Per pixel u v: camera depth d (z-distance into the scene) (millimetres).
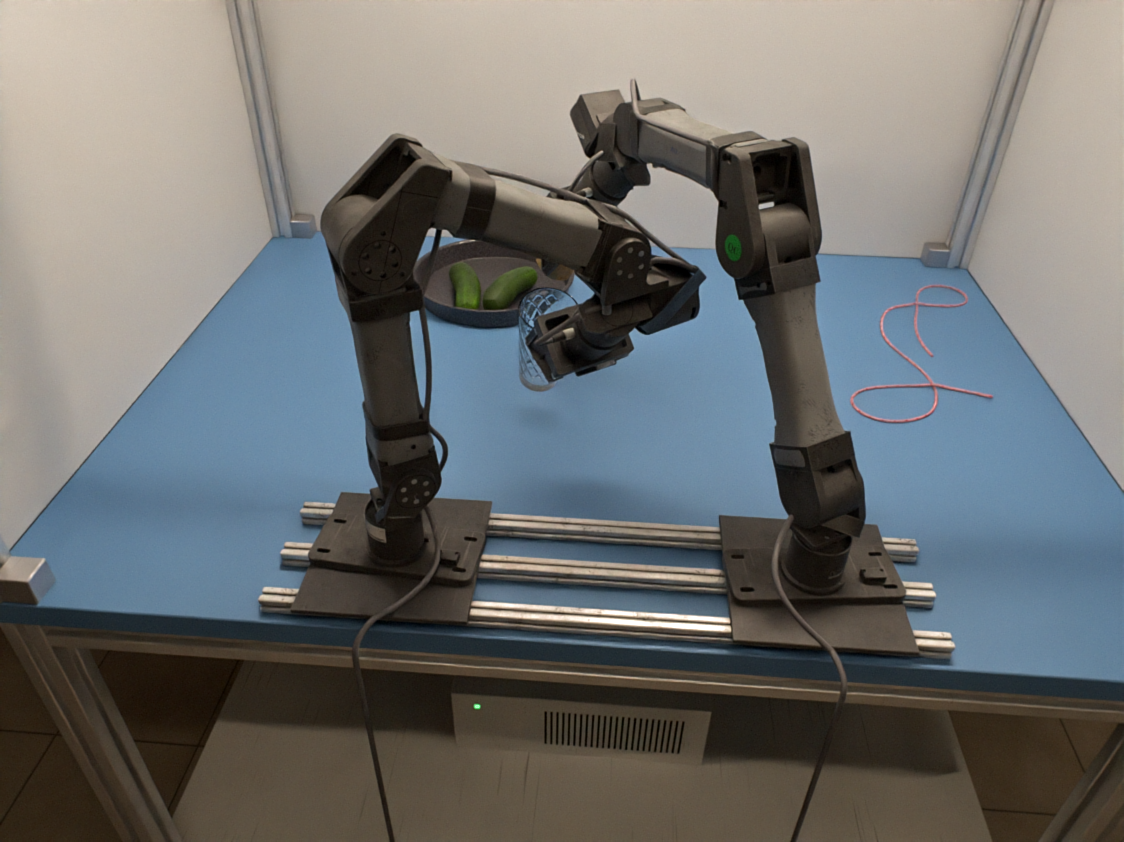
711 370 1315
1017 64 1400
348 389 1258
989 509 1065
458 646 902
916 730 1534
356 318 741
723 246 844
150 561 971
